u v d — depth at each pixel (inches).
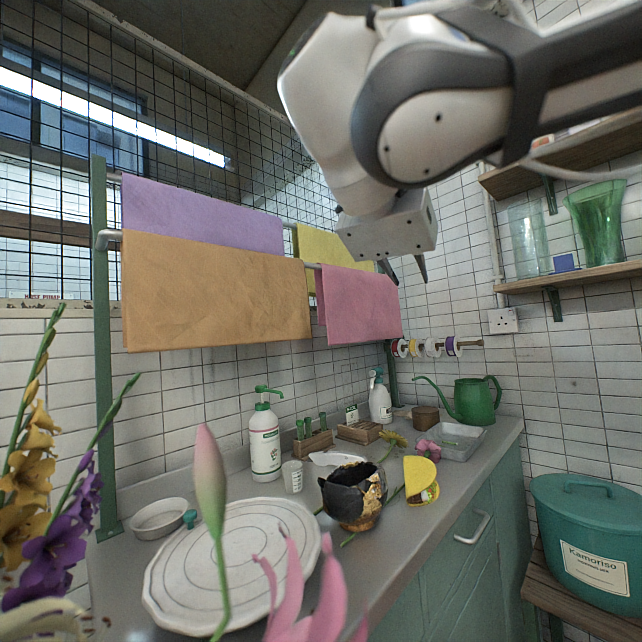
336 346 43.14
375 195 13.22
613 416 31.28
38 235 24.07
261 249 32.20
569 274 27.57
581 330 33.20
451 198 44.20
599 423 32.12
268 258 28.42
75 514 12.79
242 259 26.24
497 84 6.79
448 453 26.83
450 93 6.97
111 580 15.83
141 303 19.86
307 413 37.69
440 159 8.16
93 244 21.63
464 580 21.93
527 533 35.42
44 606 7.01
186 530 17.68
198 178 86.96
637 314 29.86
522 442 37.67
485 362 40.93
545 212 35.56
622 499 27.22
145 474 24.37
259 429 26.08
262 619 12.87
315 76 9.72
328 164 12.43
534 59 6.35
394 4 52.86
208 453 8.82
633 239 29.99
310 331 30.71
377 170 8.91
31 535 13.48
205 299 23.11
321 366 40.47
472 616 21.96
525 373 37.36
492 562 26.05
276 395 34.64
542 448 36.07
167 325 20.85
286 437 33.00
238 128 96.65
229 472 27.87
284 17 72.61
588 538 25.08
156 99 80.76
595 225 32.18
